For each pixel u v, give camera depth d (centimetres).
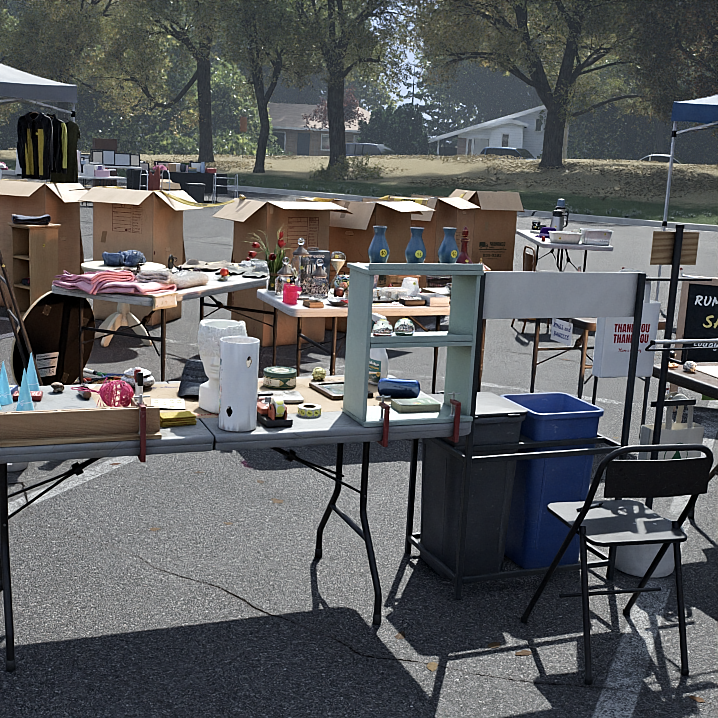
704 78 3699.5
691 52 3697.5
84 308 653.1
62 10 4565.4
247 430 327.5
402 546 436.8
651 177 3666.4
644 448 316.7
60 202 956.7
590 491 323.8
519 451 416.8
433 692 320.0
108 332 628.5
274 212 825.6
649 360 413.5
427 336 343.6
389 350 856.7
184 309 1007.1
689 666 344.4
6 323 888.0
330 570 408.3
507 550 430.7
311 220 847.6
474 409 373.1
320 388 383.2
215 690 314.5
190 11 4530.7
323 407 362.6
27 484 488.3
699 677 337.3
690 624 376.1
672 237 402.2
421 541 423.5
